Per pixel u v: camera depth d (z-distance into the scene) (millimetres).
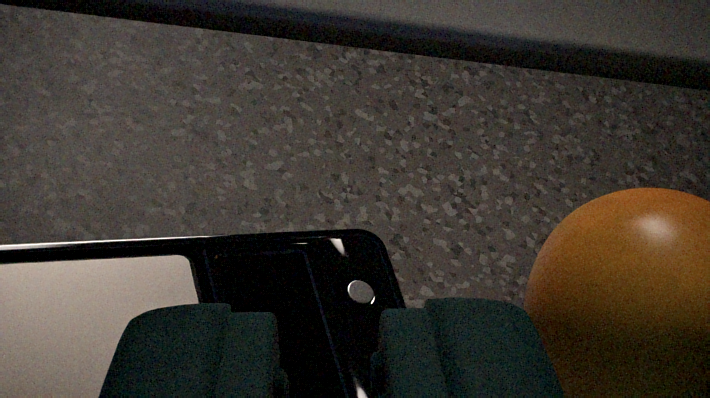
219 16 410
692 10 480
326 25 420
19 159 346
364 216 371
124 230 343
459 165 396
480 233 381
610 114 432
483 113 413
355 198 374
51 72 369
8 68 365
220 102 381
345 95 399
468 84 420
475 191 391
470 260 373
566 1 460
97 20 387
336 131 389
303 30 421
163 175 358
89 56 377
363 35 426
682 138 436
